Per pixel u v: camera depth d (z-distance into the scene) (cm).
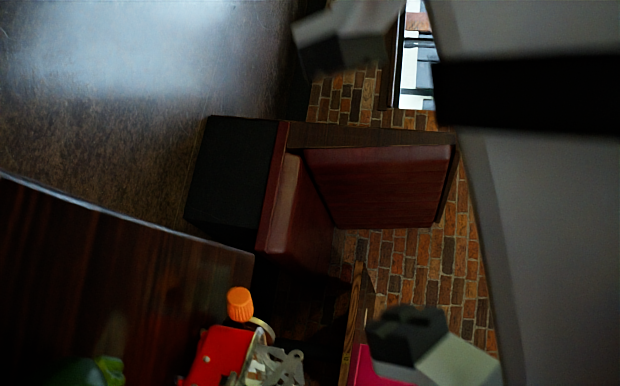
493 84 7.9
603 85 6.3
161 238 29.9
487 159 8.5
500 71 7.8
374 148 197.7
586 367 7.5
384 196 235.2
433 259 284.4
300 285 291.4
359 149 198.8
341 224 290.4
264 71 295.1
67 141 127.3
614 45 6.7
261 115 294.7
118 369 20.5
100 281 23.5
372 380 184.1
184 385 31.3
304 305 285.2
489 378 10.6
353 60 12.1
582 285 7.5
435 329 12.5
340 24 11.7
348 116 339.6
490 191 8.6
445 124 9.0
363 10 11.5
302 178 204.8
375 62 12.7
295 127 207.9
